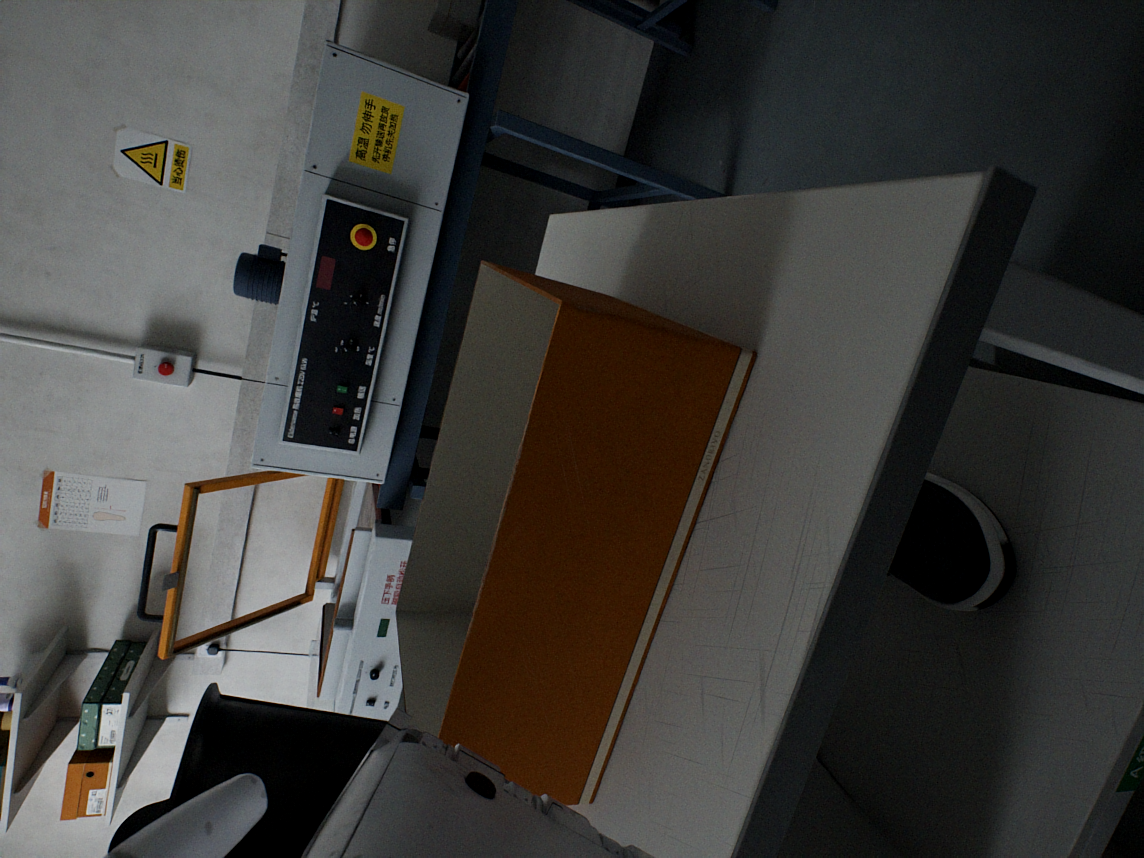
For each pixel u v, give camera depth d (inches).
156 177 75.35
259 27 74.88
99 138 72.62
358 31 78.36
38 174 71.65
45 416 78.13
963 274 9.64
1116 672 17.87
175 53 72.88
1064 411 20.30
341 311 58.24
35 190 71.94
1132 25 35.86
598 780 16.20
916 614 23.74
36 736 80.50
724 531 13.48
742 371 13.47
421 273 61.45
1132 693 17.46
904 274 10.37
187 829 4.33
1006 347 13.15
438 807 3.44
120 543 84.91
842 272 11.65
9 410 76.71
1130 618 17.80
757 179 66.76
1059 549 19.73
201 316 80.93
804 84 62.29
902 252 10.48
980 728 20.94
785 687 11.15
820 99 59.67
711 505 14.06
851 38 57.21
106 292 76.82
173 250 77.98
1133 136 34.82
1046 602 19.81
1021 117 40.98
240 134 77.10
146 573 70.17
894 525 10.63
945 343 9.90
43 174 71.79
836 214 12.06
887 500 10.41
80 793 78.31
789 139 62.94
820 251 12.29
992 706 20.72
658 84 92.67
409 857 2.92
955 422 23.66
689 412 13.38
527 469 12.58
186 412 83.34
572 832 4.12
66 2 68.54
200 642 75.75
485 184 88.35
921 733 22.75
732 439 13.78
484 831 3.46
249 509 88.03
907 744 23.16
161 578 87.89
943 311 9.70
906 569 22.19
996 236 9.66
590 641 14.59
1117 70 36.17
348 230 56.61
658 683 14.72
